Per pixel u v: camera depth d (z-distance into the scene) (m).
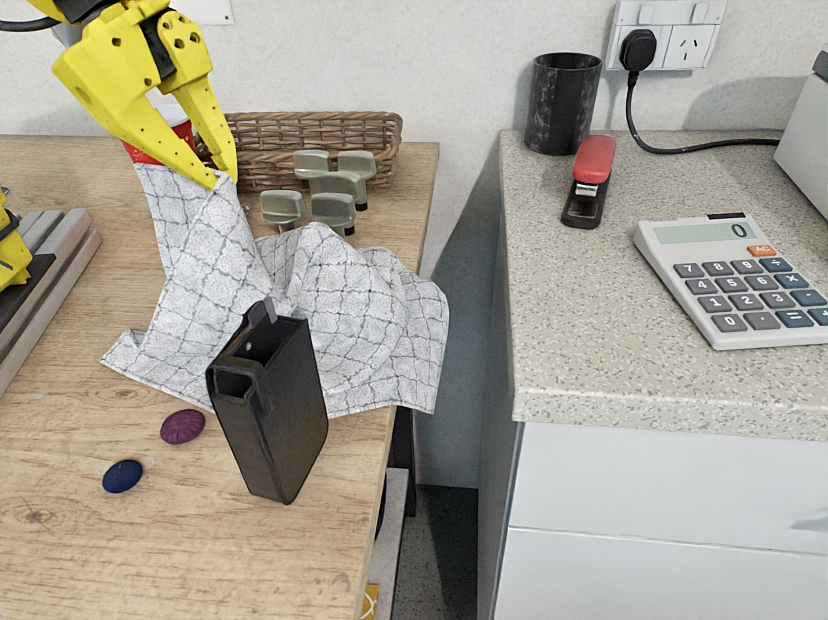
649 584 0.525
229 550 0.292
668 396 0.345
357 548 0.291
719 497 0.423
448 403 1.107
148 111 0.279
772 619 0.543
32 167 0.713
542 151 0.653
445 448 1.207
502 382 0.602
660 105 0.690
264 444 0.266
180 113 0.562
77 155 0.742
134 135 0.278
